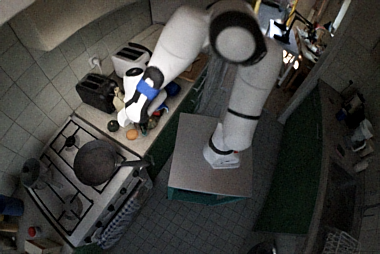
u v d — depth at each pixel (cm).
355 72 55.4
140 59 89.0
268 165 152.2
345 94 76.2
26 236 66.8
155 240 136.7
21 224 70.3
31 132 79.2
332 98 80.9
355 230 34.9
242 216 133.9
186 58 34.4
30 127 77.2
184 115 92.1
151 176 134.0
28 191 82.0
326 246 38.8
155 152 107.9
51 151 91.3
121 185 77.7
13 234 67.3
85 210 72.9
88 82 88.8
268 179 145.3
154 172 136.2
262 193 140.0
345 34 45.3
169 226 141.5
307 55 128.5
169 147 138.5
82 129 91.2
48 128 89.6
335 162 59.7
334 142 65.4
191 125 88.6
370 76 42.6
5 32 41.1
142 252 132.3
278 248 70.7
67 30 42.4
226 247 122.8
